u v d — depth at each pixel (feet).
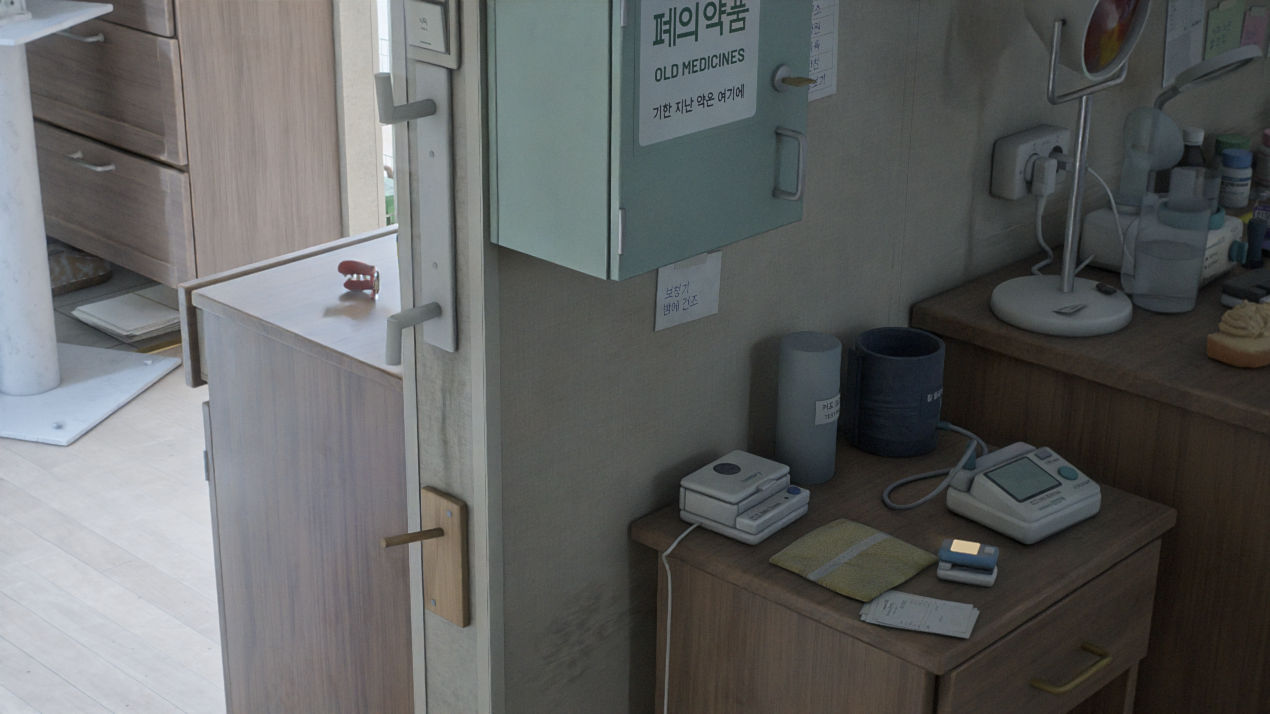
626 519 6.774
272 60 13.078
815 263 7.194
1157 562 6.930
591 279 6.297
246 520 7.397
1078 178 7.414
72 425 12.353
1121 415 7.242
